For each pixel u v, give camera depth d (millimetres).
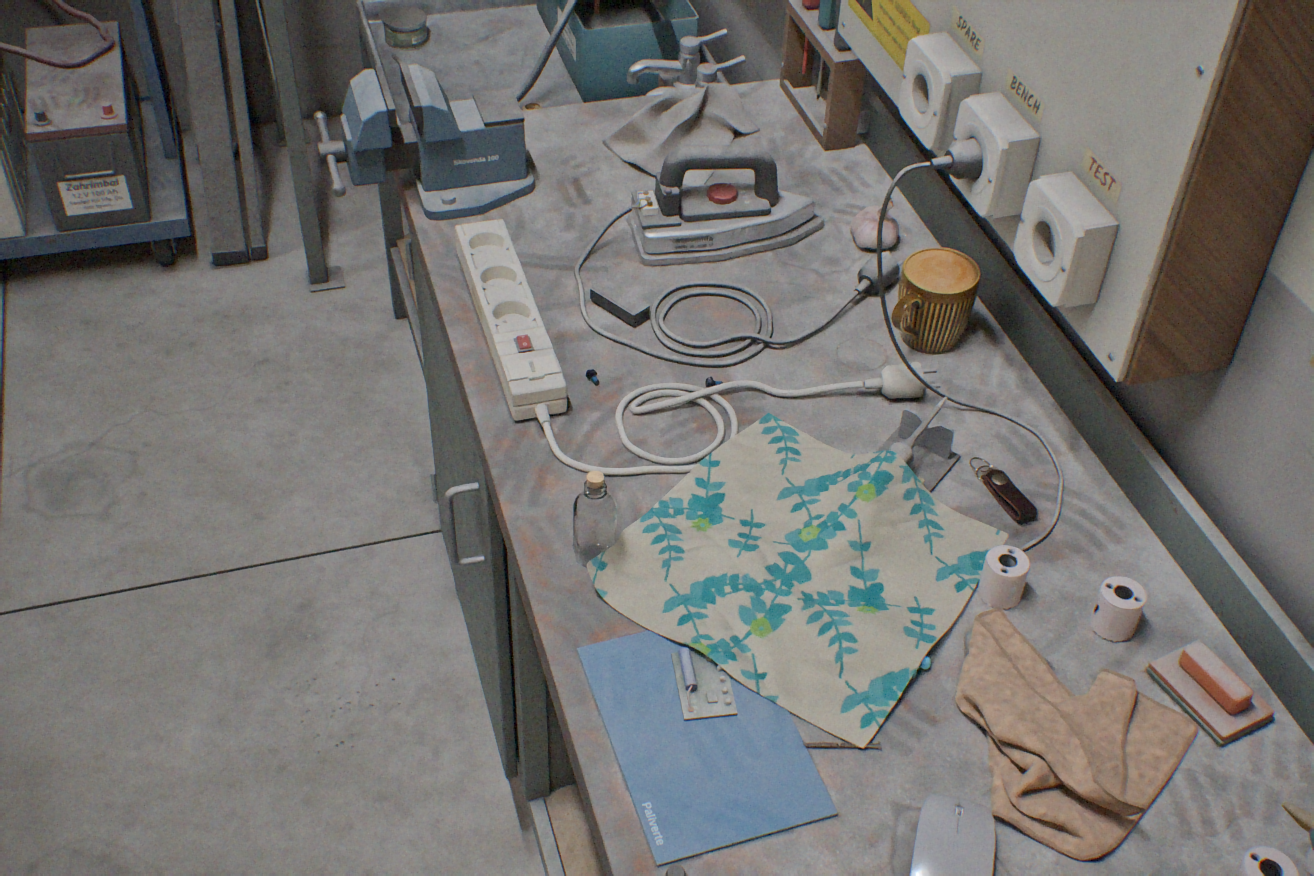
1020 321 1582
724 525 1387
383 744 2230
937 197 1723
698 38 2262
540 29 2586
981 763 1205
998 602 1321
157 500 2588
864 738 1212
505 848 2108
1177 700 1255
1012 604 1324
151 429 2720
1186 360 1280
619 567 1338
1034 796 1166
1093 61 1228
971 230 1660
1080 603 1337
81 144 2826
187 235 2994
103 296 3002
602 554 1323
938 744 1217
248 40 3366
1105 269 1262
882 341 1605
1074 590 1348
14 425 2715
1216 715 1234
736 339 1594
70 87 2904
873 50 1643
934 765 1202
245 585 2452
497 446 1461
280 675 2319
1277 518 1278
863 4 1647
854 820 1161
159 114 3070
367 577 2474
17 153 2991
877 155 1868
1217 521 1363
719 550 1348
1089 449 1489
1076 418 1504
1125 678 1260
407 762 2208
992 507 1423
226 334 2929
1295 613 1278
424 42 2523
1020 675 1257
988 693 1220
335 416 2764
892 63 1601
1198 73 1096
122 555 2492
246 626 2388
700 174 1832
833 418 1509
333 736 2238
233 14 2752
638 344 1577
